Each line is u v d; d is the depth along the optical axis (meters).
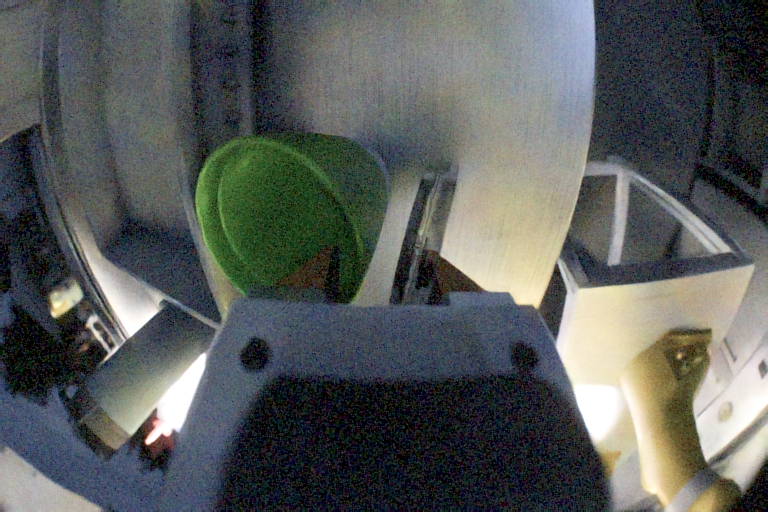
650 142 0.624
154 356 0.230
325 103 0.154
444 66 0.122
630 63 0.528
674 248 0.687
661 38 0.395
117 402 0.174
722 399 0.212
